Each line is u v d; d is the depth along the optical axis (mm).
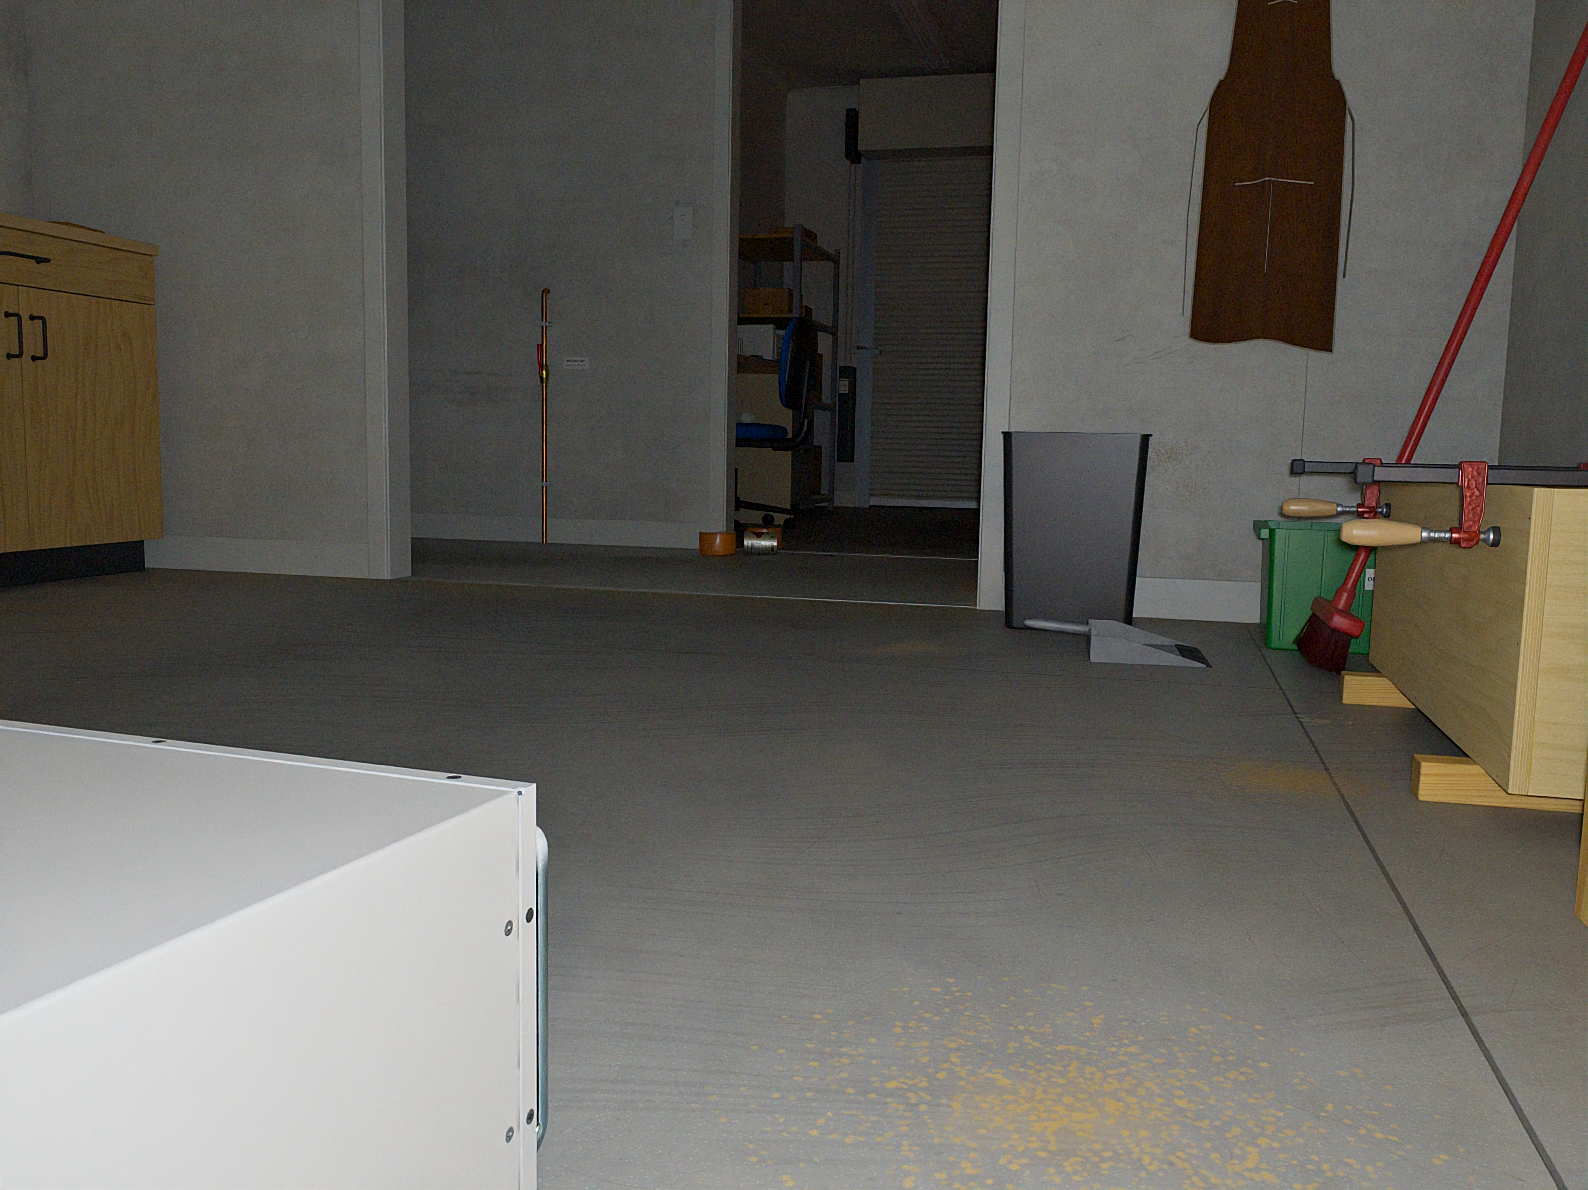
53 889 471
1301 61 2869
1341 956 1036
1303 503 2127
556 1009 911
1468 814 1456
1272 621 2645
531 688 2079
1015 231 3093
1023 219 3099
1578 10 2491
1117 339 3075
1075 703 2048
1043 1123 769
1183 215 3010
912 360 8239
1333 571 2600
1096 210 3056
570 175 4833
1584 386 2346
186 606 2970
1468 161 2854
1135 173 3026
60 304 3302
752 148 7658
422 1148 560
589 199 4825
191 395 3713
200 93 3604
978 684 2195
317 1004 492
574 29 4770
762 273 7976
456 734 1746
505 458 5018
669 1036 873
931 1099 796
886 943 1044
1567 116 2526
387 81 3482
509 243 4921
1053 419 3131
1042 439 2800
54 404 3300
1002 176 3087
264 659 2295
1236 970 1004
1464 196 2863
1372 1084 826
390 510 3597
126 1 3631
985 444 3164
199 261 3661
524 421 4983
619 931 1058
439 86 4924
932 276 8153
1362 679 2080
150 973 416
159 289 3702
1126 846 1313
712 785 1514
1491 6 2812
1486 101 2833
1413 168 2882
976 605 3281
